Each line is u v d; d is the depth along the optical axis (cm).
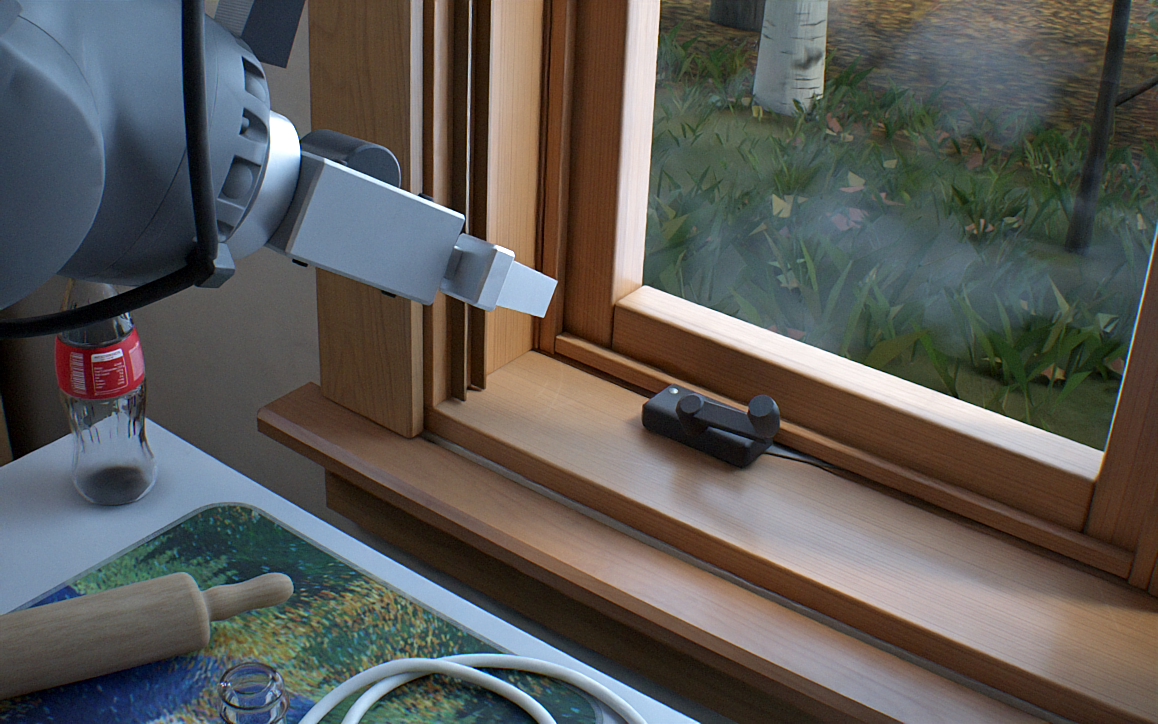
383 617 76.6
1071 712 75.4
